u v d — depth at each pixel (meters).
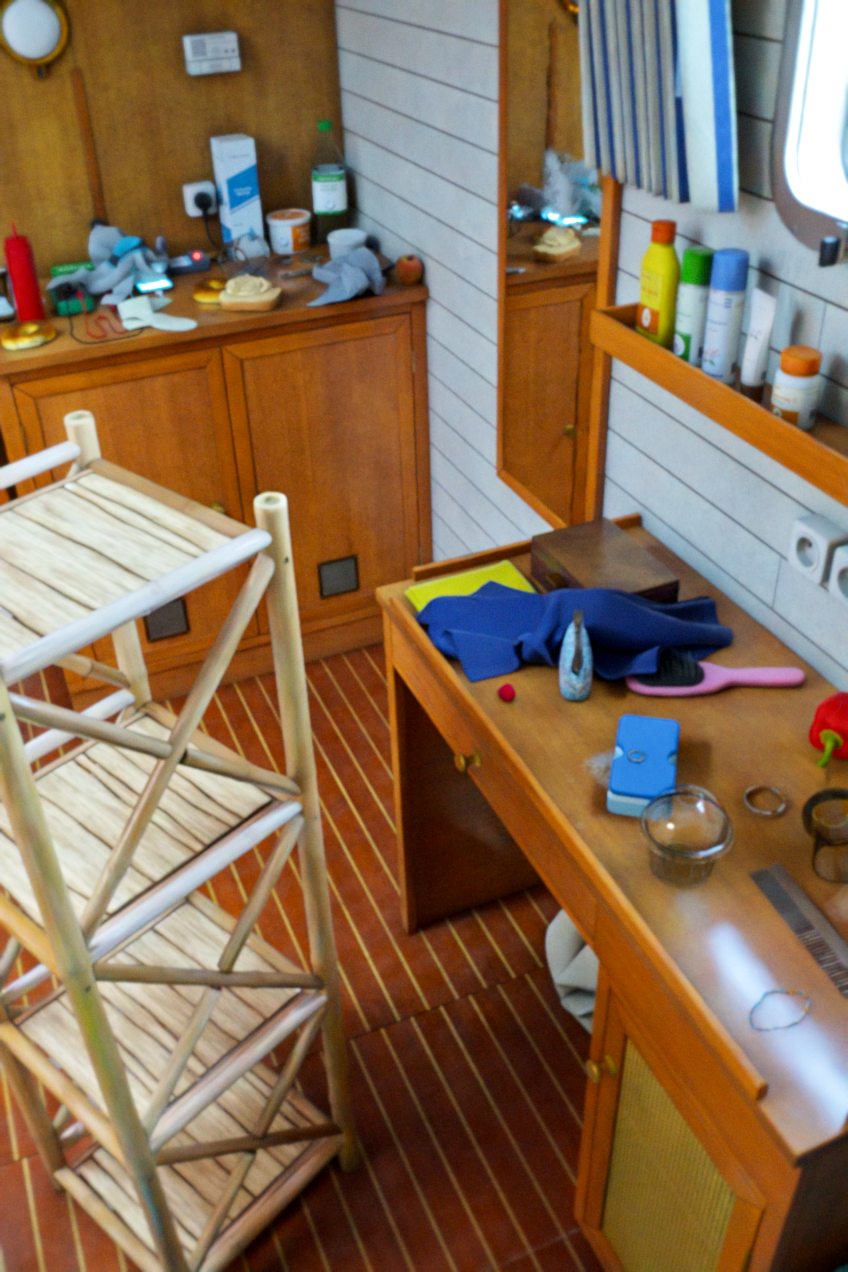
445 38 2.059
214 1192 1.661
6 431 2.249
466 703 1.461
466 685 1.513
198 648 2.698
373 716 2.669
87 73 2.395
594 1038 1.361
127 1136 1.269
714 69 1.289
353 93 2.560
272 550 1.103
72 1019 1.505
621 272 1.718
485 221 2.100
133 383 2.305
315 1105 1.845
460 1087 1.865
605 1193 1.474
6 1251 1.654
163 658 2.673
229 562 1.065
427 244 2.378
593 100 1.524
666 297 1.521
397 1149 1.777
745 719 1.436
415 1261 1.631
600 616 1.526
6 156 2.417
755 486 1.544
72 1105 1.399
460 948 2.102
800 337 1.383
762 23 1.300
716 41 1.274
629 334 1.535
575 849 1.245
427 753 1.917
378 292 2.367
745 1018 1.073
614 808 1.302
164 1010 1.512
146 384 2.317
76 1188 1.672
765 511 1.537
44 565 1.103
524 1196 1.707
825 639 1.485
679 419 1.674
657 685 1.470
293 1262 1.634
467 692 1.468
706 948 1.143
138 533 1.149
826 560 1.393
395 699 1.810
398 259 2.411
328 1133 1.650
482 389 2.304
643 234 1.638
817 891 1.199
